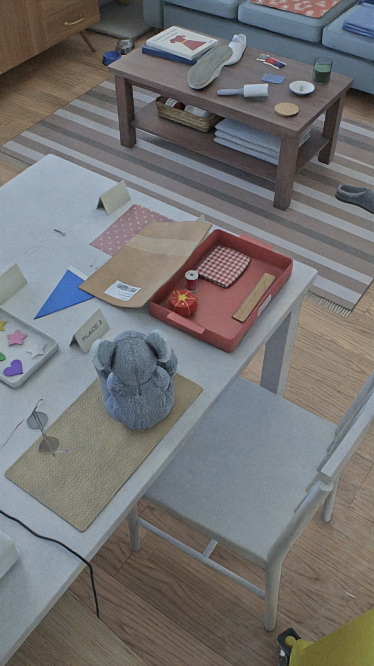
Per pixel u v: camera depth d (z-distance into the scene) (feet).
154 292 4.592
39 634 4.097
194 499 4.739
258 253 5.037
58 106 11.412
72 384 4.295
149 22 12.494
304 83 8.938
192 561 5.920
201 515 4.654
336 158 10.251
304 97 8.795
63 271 5.028
